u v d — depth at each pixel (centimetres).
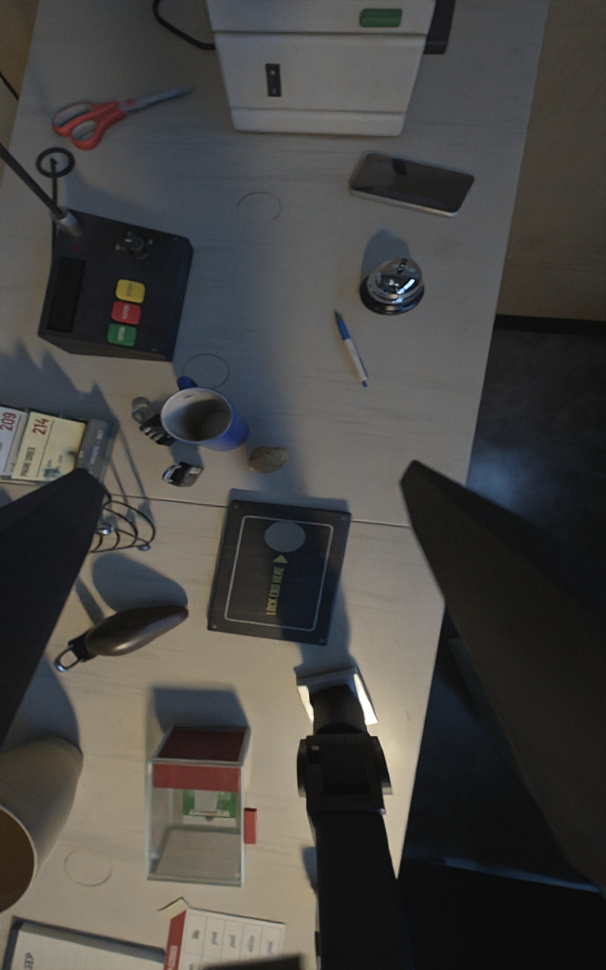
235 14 31.0
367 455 39.8
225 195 42.0
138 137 43.0
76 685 41.1
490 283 39.5
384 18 29.6
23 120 44.1
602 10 44.9
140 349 39.1
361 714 34.1
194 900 39.3
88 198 43.2
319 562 38.3
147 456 41.5
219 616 38.8
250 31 32.5
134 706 40.5
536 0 40.4
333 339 40.5
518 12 40.4
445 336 39.7
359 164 41.0
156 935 39.4
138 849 39.9
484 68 40.5
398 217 40.5
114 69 43.6
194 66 42.9
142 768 40.2
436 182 39.5
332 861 20.3
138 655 40.7
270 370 40.9
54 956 39.2
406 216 40.5
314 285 40.9
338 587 38.4
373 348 40.2
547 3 40.3
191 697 40.1
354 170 41.1
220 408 38.8
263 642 39.8
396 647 38.8
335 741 27.8
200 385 41.4
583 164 64.9
